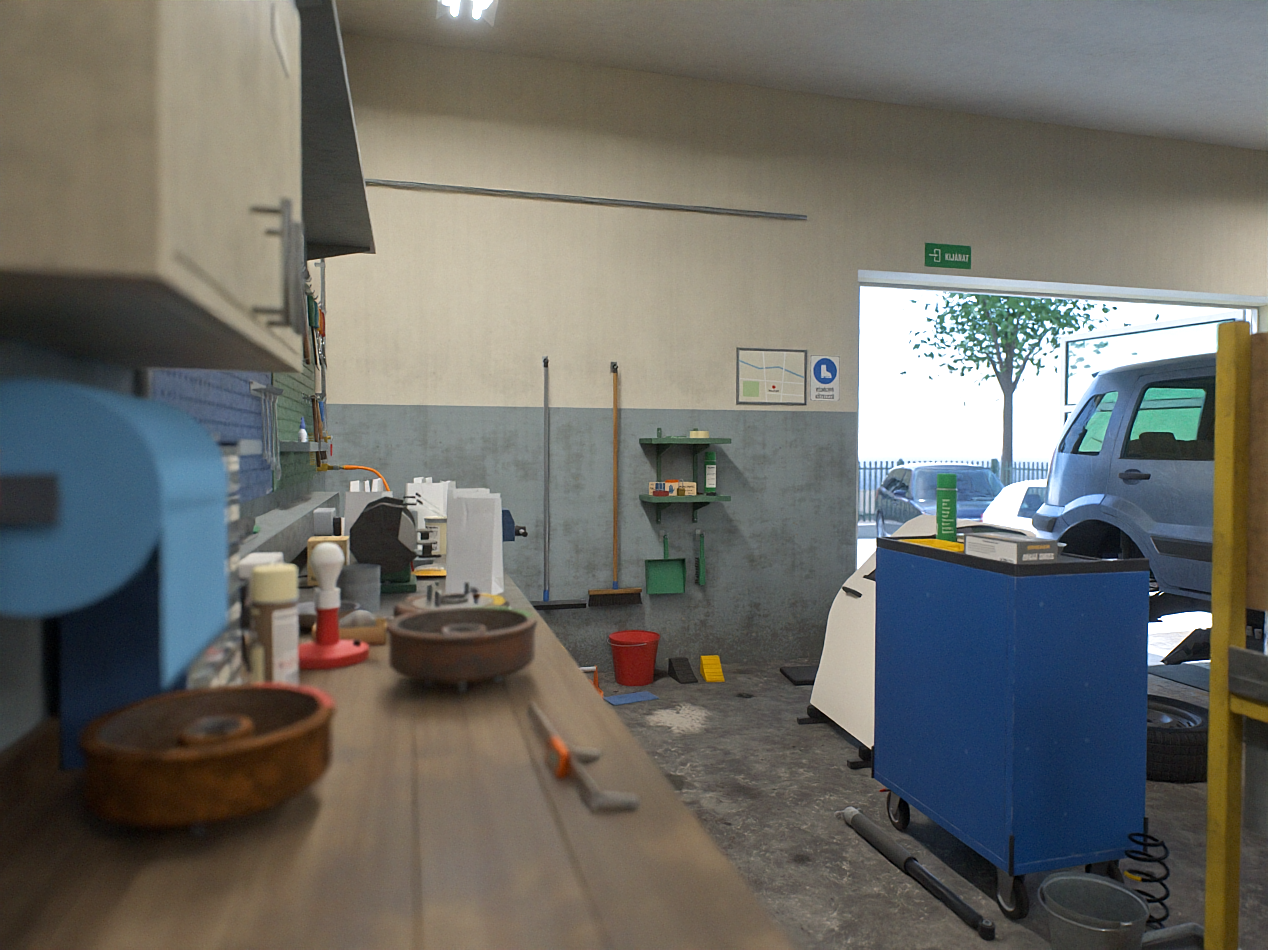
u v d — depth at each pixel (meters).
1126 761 2.298
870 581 4.080
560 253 4.648
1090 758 2.266
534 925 0.671
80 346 1.004
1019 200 5.439
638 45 4.437
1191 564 3.819
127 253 0.581
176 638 0.742
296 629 1.266
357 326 4.373
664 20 4.176
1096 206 5.602
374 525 2.081
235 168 0.837
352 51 4.333
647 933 0.660
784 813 2.942
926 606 2.562
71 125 0.570
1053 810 2.237
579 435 4.703
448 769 0.994
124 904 0.700
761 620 5.028
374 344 4.398
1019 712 2.200
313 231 3.287
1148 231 5.722
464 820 0.859
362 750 1.055
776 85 4.923
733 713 4.048
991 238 5.389
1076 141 5.546
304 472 3.301
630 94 4.731
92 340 0.946
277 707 0.978
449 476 4.518
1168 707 3.586
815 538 5.110
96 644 0.992
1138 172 5.687
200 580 0.828
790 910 2.327
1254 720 1.580
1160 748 3.205
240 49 0.865
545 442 4.590
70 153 0.570
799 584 5.089
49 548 0.677
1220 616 1.602
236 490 1.321
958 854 2.653
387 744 1.077
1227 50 4.473
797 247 5.029
